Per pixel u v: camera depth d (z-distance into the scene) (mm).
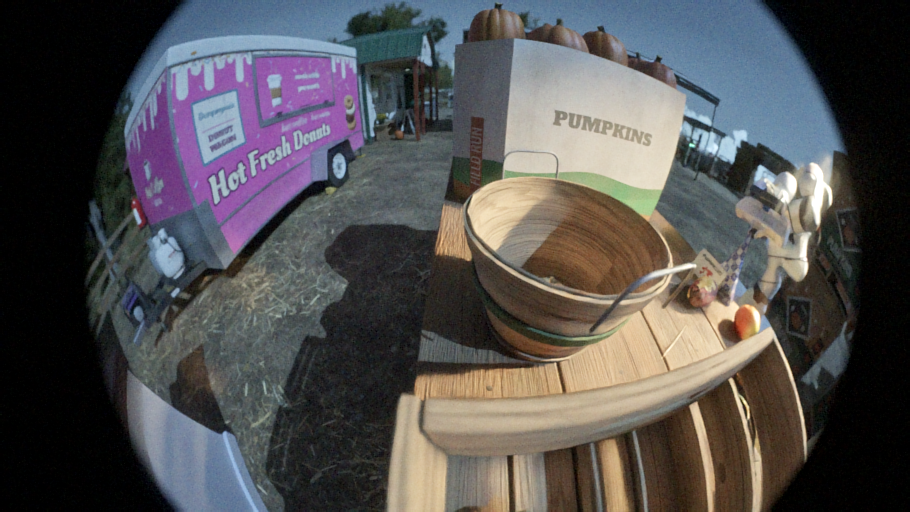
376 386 1068
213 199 1075
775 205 222
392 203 2608
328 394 987
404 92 7327
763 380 78
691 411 167
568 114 454
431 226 2237
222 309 1260
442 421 77
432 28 18533
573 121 464
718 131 5719
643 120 439
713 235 2536
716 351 288
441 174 3346
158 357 619
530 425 76
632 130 461
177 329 939
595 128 470
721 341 303
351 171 3591
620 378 287
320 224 2263
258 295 1438
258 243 1987
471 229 234
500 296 235
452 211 646
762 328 457
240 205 1409
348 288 1587
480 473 192
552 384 290
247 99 1142
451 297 411
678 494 113
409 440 70
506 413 80
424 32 3654
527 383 293
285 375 1011
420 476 69
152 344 651
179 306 1127
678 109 397
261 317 1289
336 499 565
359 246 1973
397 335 1325
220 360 931
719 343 300
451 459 205
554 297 176
